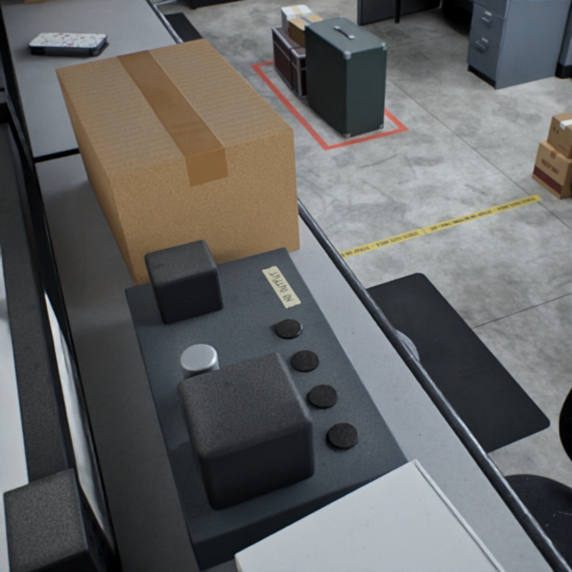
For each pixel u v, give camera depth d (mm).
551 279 3550
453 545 477
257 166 785
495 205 4072
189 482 578
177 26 6419
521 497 2065
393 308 3409
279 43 5343
